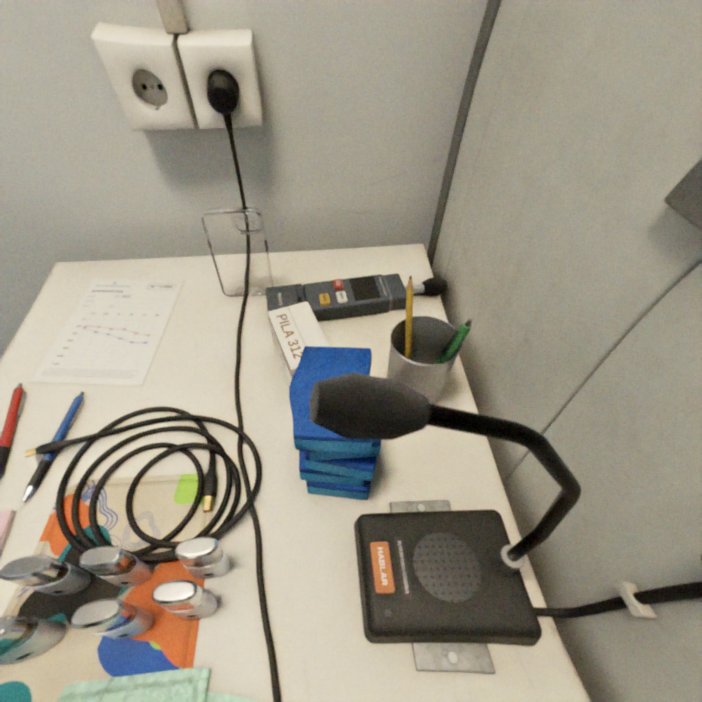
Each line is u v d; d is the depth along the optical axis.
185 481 0.461
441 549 0.374
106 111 0.599
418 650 0.357
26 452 0.474
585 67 0.331
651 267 0.265
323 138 0.629
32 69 0.573
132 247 0.768
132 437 0.493
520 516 0.445
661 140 0.266
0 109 0.607
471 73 0.521
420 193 0.701
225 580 0.399
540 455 0.192
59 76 0.575
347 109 0.600
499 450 0.485
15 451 0.497
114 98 0.587
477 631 0.340
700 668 0.279
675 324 0.251
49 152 0.642
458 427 0.170
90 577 0.404
